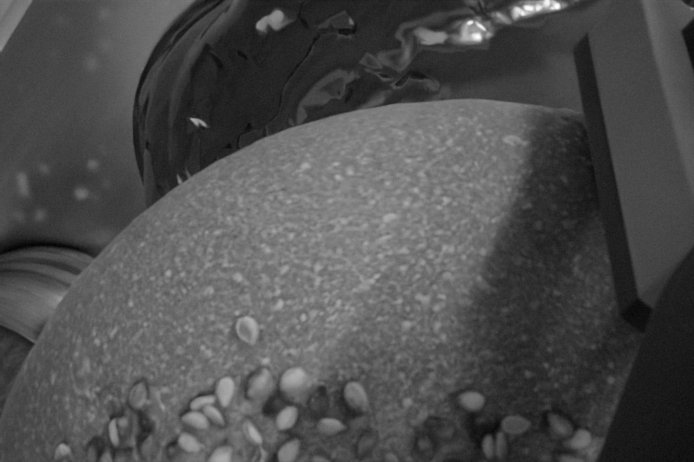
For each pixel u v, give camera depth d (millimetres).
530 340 116
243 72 426
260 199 122
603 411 117
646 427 86
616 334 118
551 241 118
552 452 116
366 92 390
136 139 503
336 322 117
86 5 496
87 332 126
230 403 118
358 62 395
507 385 116
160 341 121
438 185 120
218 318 120
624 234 102
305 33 413
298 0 415
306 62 403
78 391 126
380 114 126
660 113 107
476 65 382
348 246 118
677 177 101
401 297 117
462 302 116
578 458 116
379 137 123
